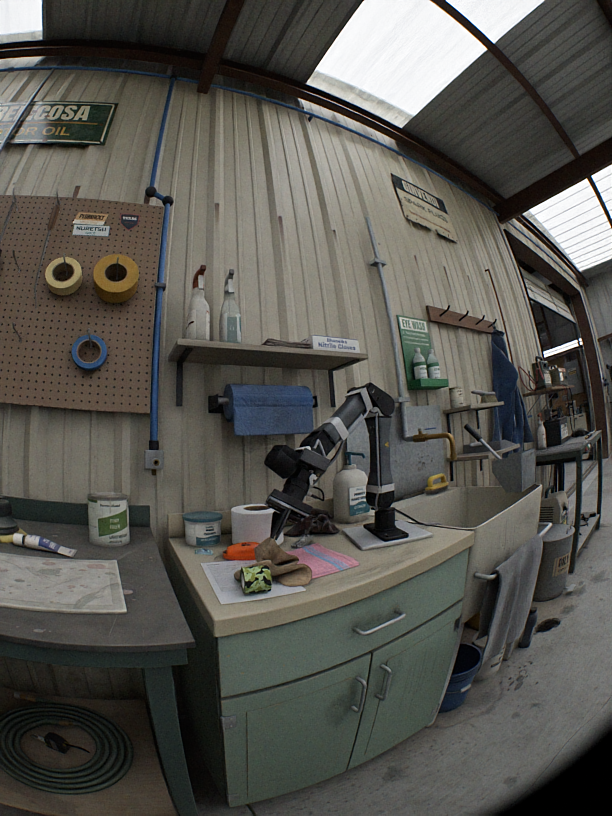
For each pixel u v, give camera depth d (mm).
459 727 363
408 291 1661
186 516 867
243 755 312
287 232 1486
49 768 202
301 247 1479
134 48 1488
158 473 1012
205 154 1483
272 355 1064
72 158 1244
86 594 390
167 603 407
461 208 2312
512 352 1967
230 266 1329
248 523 831
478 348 1783
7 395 866
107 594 404
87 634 283
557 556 926
